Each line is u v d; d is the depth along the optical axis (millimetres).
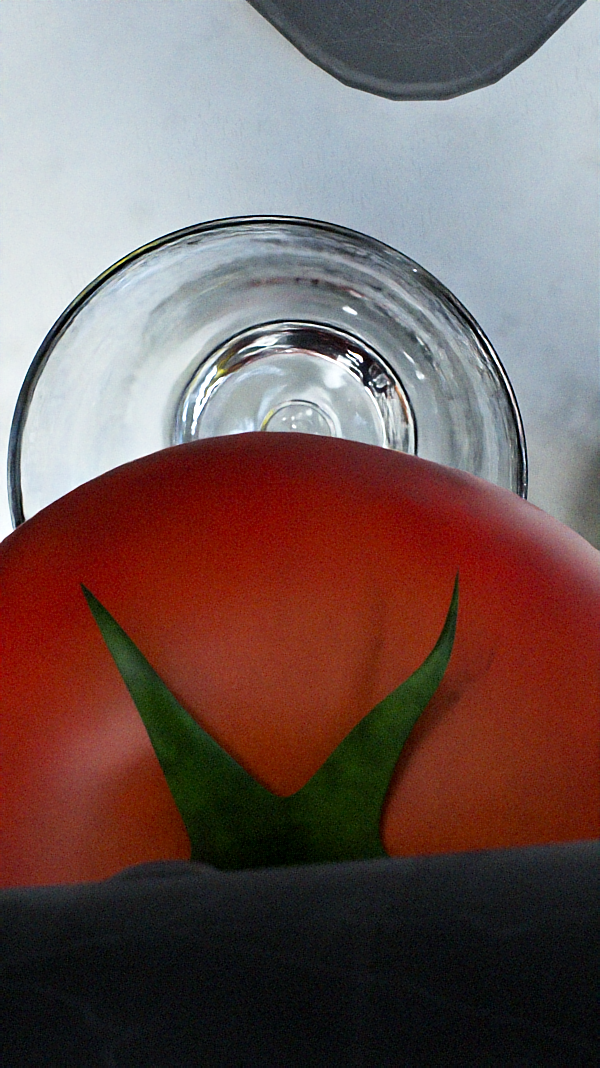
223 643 138
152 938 68
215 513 143
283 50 447
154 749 136
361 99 447
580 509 453
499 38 433
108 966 66
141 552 142
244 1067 61
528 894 69
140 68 449
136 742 138
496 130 446
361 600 140
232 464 147
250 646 138
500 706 139
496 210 448
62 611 141
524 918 67
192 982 65
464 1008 63
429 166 448
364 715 138
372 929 67
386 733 136
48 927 69
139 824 138
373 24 434
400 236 449
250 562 140
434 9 433
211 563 140
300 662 138
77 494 151
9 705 141
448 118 447
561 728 139
